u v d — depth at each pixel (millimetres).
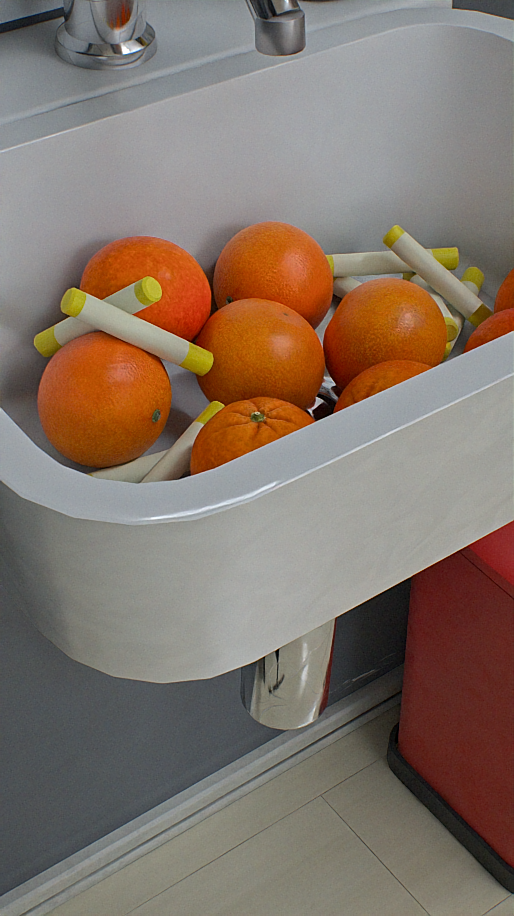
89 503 530
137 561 549
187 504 531
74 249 760
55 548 559
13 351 760
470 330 838
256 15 658
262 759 1449
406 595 1469
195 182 790
